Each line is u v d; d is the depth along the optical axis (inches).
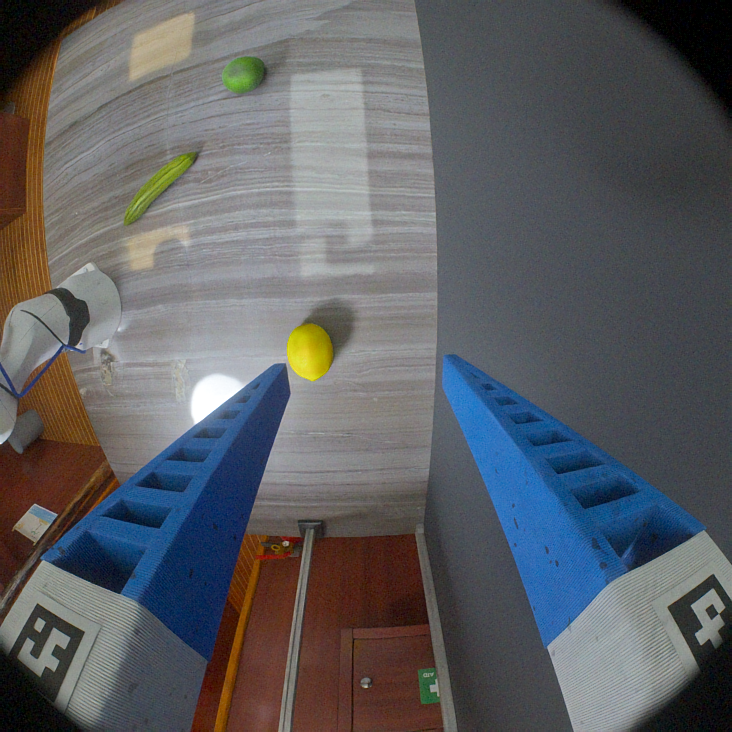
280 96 15.10
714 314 2.47
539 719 4.55
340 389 23.15
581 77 3.57
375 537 41.23
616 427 4.94
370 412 23.90
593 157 4.36
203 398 23.47
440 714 14.78
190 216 18.14
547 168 6.14
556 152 5.54
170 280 19.82
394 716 15.11
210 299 20.47
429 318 21.14
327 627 28.40
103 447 25.90
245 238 18.94
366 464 25.83
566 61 3.71
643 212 3.53
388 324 21.31
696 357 2.91
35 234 40.35
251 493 2.34
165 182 16.07
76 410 57.14
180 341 21.62
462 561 15.43
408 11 12.05
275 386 3.29
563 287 6.63
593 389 5.75
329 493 27.14
